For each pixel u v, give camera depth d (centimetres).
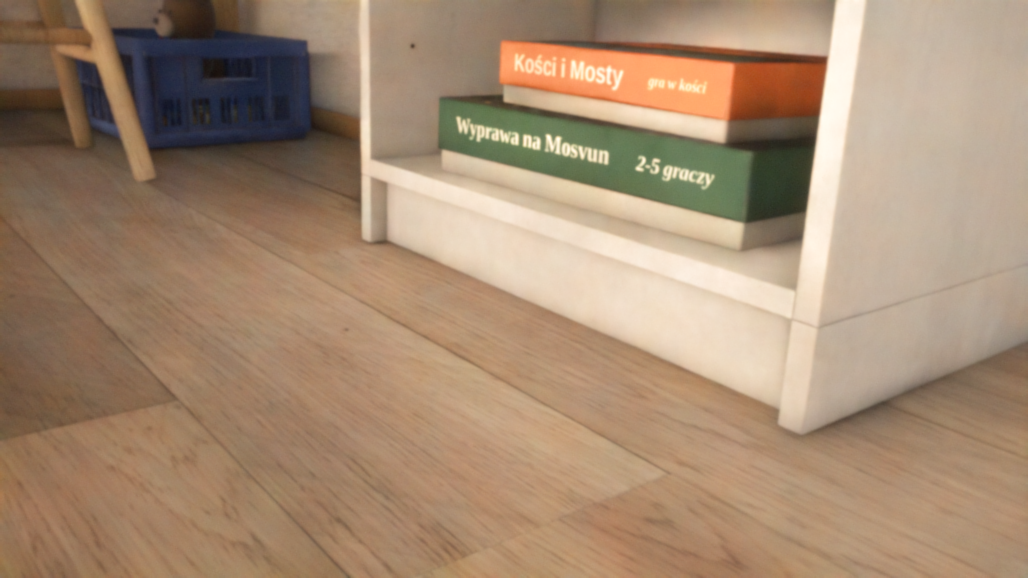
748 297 57.1
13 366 60.7
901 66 51.8
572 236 69.5
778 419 57.6
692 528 45.0
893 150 53.6
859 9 48.4
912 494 49.2
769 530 45.2
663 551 43.0
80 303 73.3
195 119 153.6
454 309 75.6
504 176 80.8
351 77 162.5
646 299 67.1
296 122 159.7
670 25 97.8
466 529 44.3
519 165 78.5
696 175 63.9
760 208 62.2
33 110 182.9
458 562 41.5
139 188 116.2
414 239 91.9
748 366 60.5
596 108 73.5
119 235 93.9
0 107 179.9
